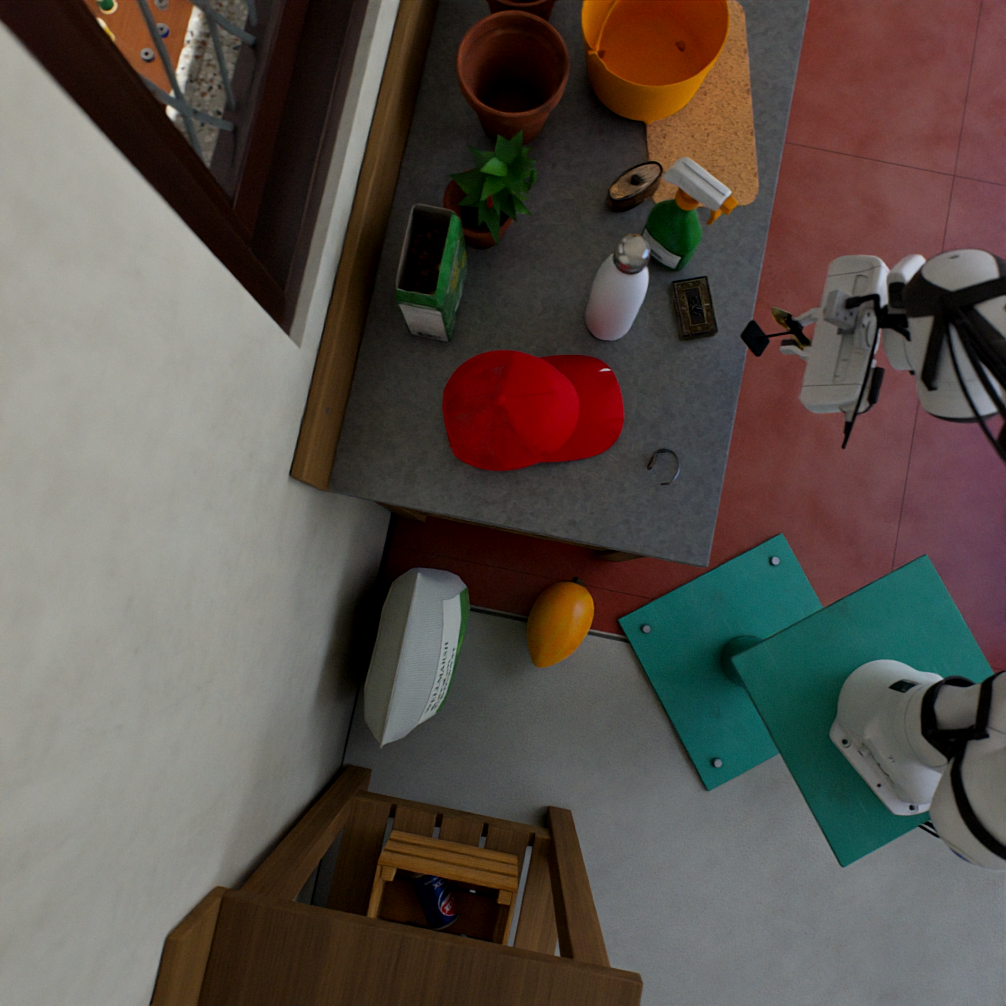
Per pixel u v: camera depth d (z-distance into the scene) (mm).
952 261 807
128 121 569
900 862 1914
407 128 1230
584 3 1118
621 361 1205
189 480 754
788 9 1262
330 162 1018
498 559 1973
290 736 1359
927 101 2098
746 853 1912
